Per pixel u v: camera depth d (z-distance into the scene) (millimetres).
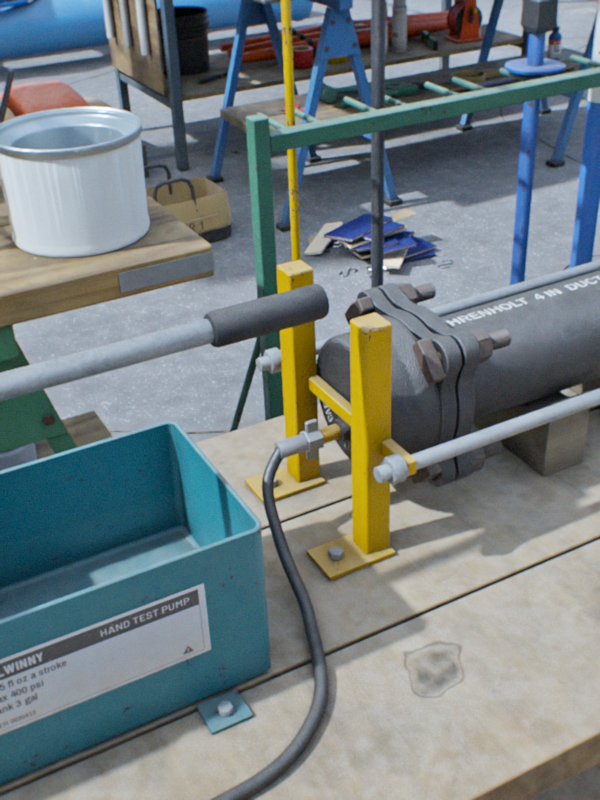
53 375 790
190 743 872
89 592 788
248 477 1204
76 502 983
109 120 1348
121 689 850
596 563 1051
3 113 3107
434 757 850
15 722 810
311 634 958
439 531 1105
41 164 1216
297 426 1140
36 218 1259
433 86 1929
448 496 1158
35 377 784
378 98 1833
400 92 3788
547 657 942
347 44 3316
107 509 1004
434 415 1036
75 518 990
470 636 968
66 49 5701
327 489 1178
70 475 965
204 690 899
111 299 1269
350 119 1726
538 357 1106
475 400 1083
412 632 976
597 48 2036
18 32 5458
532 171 2080
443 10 5121
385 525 1059
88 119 1358
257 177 1686
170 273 1291
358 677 929
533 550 1072
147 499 1022
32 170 1224
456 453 995
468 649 954
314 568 1060
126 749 869
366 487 1021
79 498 982
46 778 847
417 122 1789
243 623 885
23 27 5462
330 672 936
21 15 5455
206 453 1251
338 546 1080
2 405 1321
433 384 1028
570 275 1329
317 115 3636
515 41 4638
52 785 840
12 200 1270
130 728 877
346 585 1036
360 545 1072
